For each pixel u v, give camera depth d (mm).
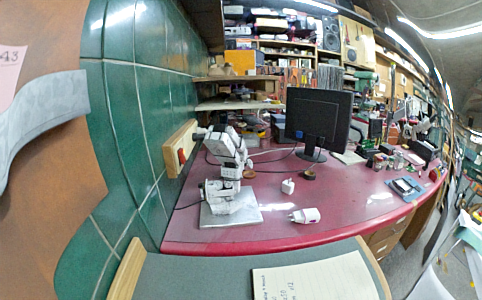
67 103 93
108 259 173
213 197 448
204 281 222
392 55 1831
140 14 243
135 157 285
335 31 1776
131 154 271
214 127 357
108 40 173
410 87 2248
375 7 1290
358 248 238
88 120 167
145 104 324
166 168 439
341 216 400
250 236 377
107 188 203
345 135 603
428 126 494
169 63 456
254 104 869
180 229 401
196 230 399
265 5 1836
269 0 1664
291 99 766
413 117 2169
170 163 433
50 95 70
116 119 226
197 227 409
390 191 453
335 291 168
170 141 442
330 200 471
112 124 217
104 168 200
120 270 179
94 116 178
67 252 100
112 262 178
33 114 53
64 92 87
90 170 156
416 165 580
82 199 137
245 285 214
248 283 217
